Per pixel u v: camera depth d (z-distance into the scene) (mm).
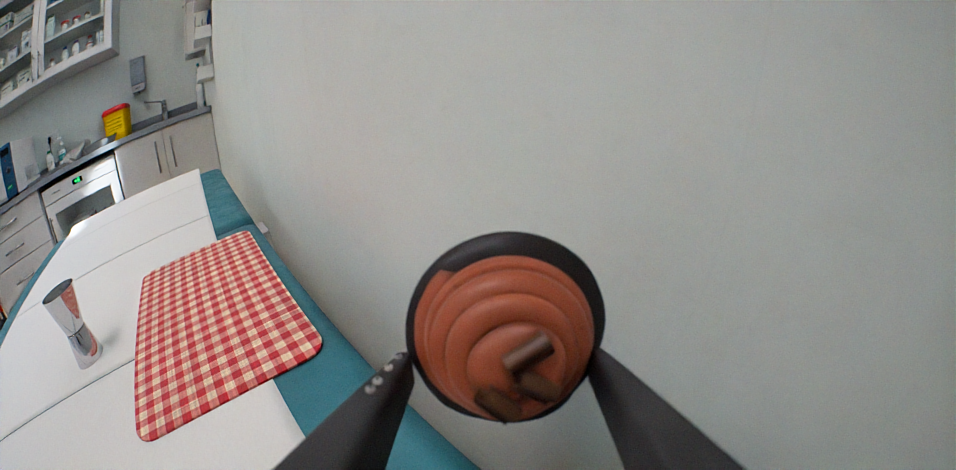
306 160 396
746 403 132
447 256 113
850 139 74
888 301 78
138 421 158
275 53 383
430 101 202
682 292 140
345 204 346
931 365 65
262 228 519
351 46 242
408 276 300
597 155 145
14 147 506
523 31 143
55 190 794
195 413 179
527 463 284
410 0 180
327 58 277
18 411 98
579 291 112
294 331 262
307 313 289
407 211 264
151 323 252
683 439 68
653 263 145
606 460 211
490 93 170
